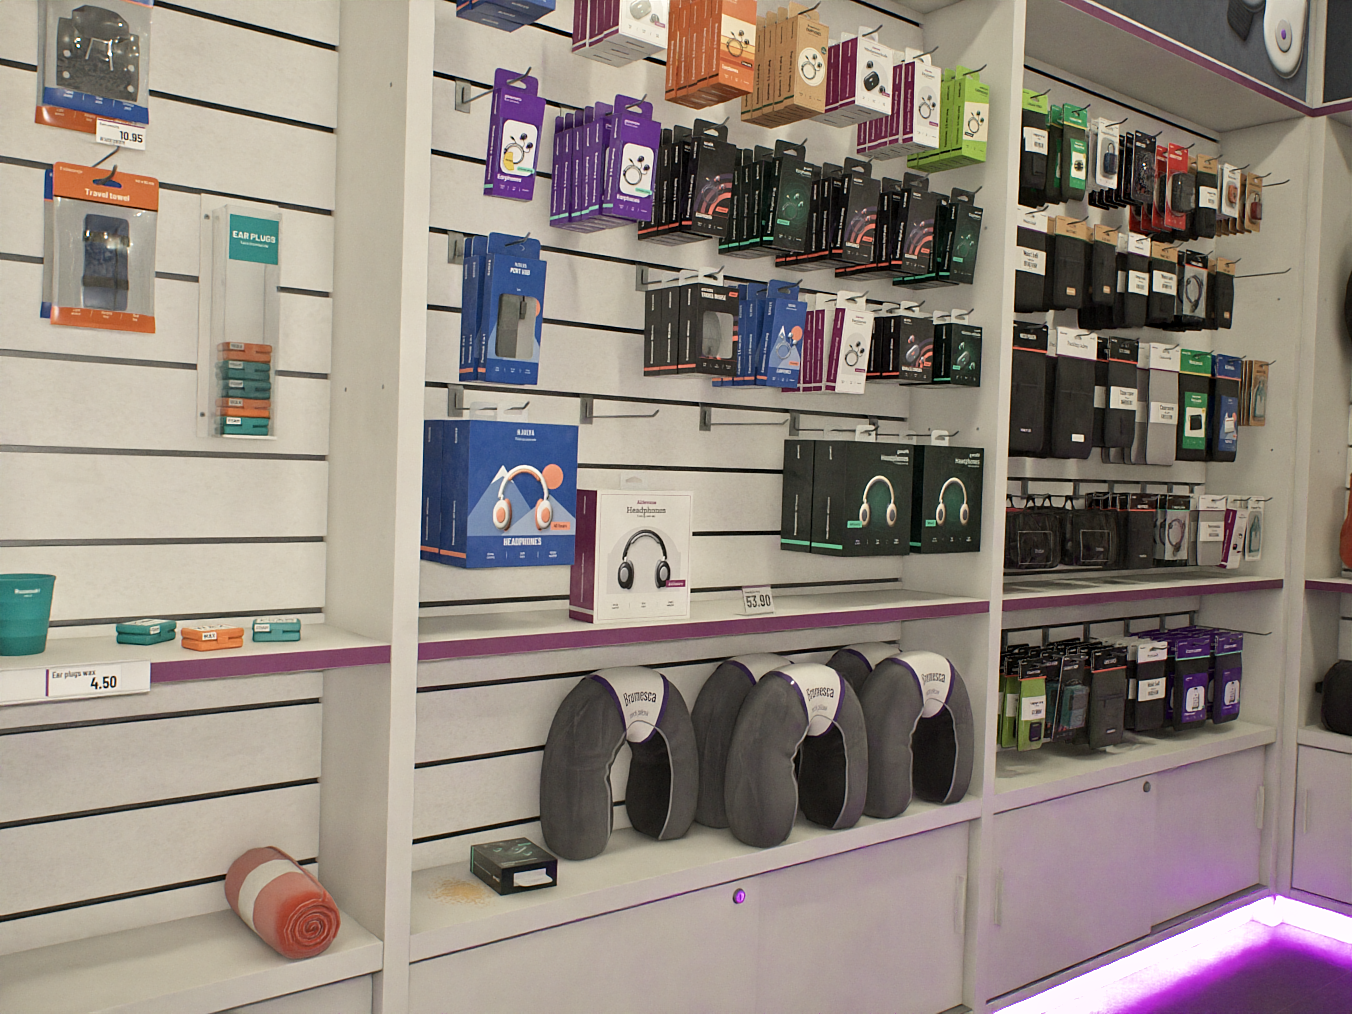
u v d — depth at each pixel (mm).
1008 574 2708
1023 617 2730
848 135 2310
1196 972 2801
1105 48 2594
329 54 1662
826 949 2084
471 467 1594
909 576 2448
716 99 1938
